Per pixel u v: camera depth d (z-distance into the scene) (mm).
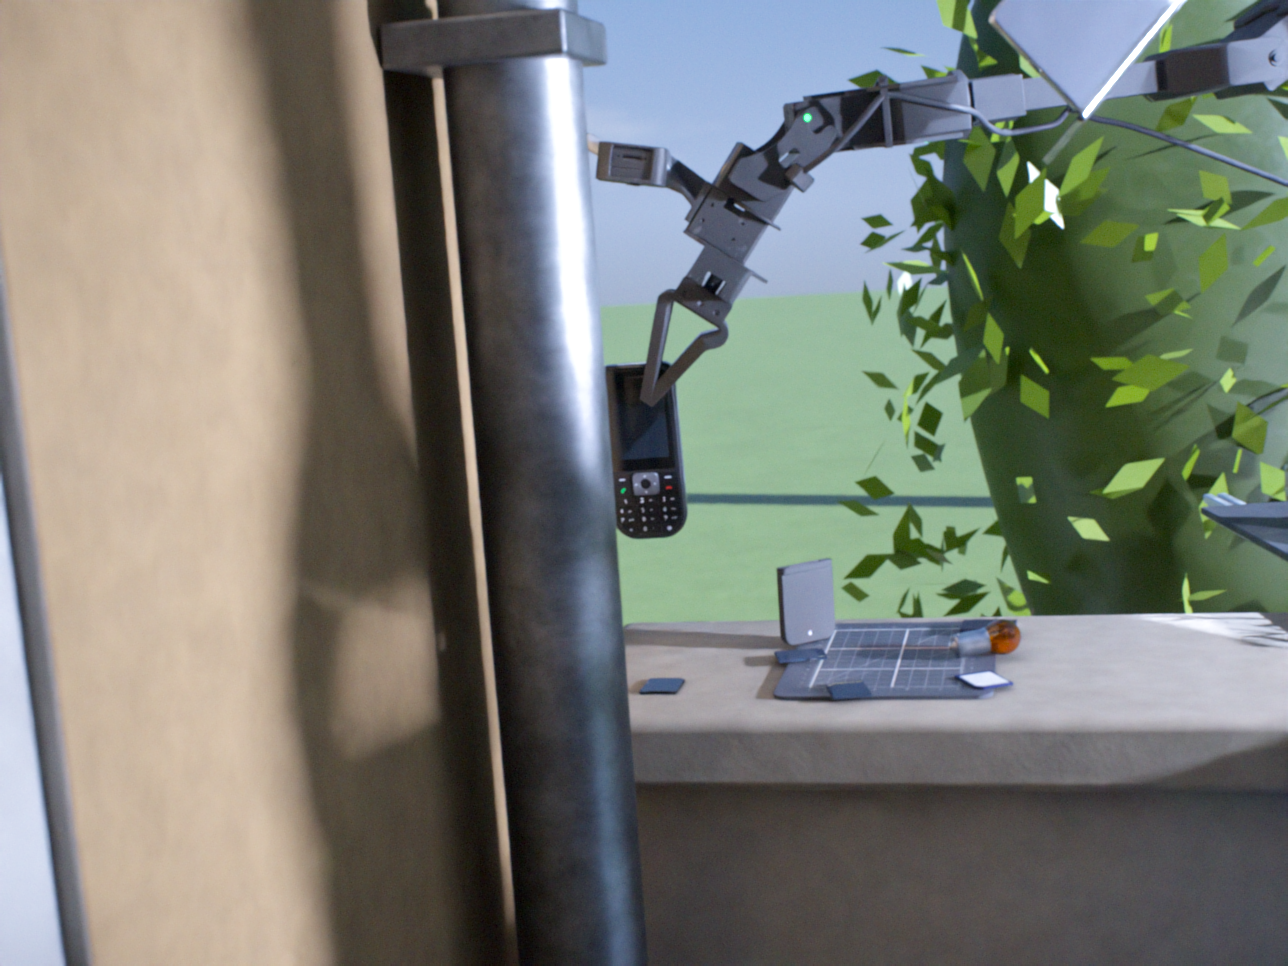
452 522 924
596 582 888
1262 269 2129
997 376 2280
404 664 849
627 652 1180
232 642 671
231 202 682
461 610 934
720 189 1139
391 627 834
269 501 707
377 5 842
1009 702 1005
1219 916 992
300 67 751
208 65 667
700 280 1091
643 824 1057
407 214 873
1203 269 2054
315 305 758
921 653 1116
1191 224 2156
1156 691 1007
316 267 761
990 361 2289
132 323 605
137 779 598
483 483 889
